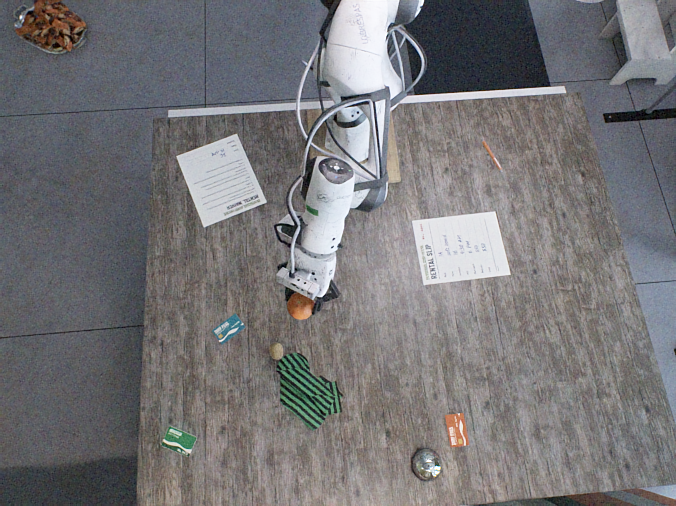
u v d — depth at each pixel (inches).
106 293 89.66
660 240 95.69
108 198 95.68
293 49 108.14
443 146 63.05
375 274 57.33
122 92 103.48
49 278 90.30
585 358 54.81
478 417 52.51
